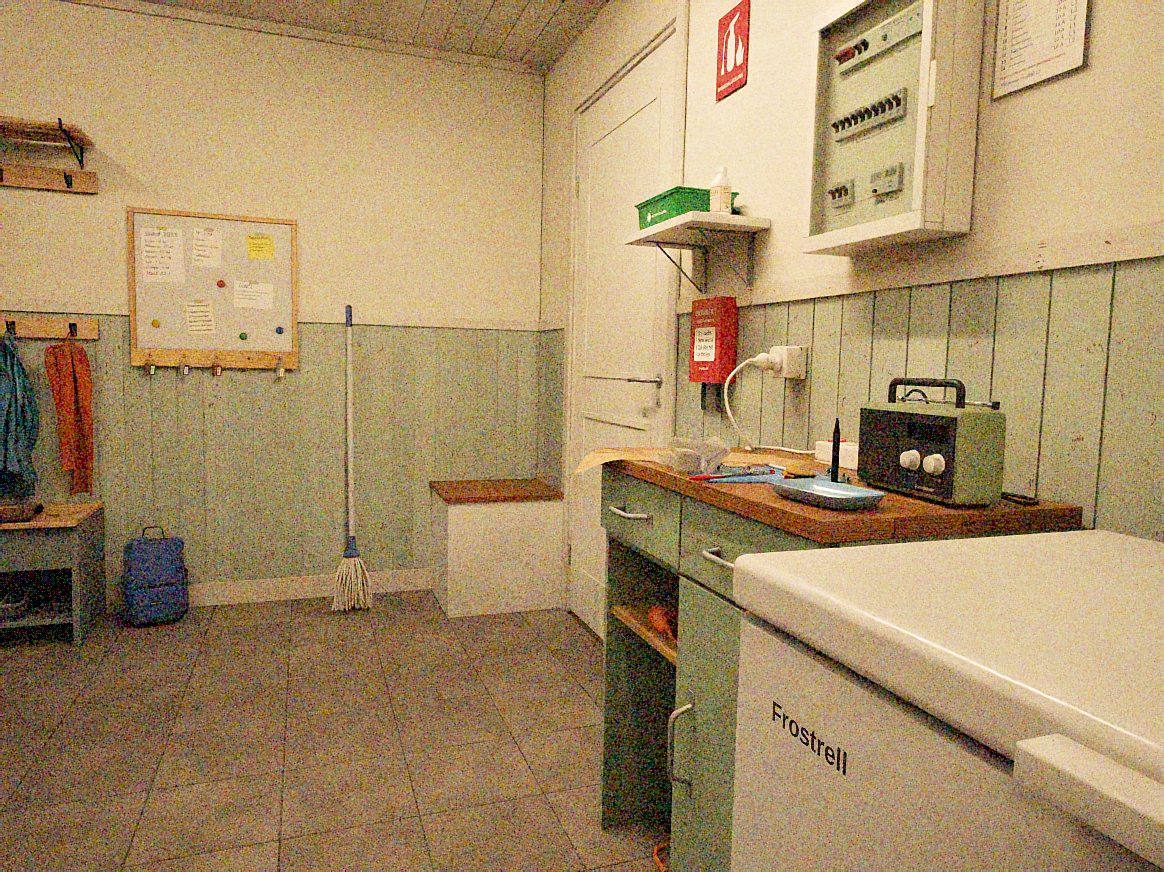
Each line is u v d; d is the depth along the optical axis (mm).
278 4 2970
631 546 1569
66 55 2920
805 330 1711
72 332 2949
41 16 2883
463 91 3427
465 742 2126
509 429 3631
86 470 3037
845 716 645
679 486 1296
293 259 3228
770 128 1836
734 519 1153
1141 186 1025
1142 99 1023
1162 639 570
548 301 3513
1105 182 1071
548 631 3027
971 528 1019
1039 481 1168
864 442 1224
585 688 2500
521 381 3630
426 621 3111
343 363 3353
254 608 3223
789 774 720
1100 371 1078
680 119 2237
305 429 3324
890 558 800
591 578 3008
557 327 3355
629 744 1747
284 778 1923
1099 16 1077
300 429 3317
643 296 2544
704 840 1247
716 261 2081
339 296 3325
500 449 3625
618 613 1663
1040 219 1165
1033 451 1178
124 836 1676
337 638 2898
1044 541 899
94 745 2062
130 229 3019
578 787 1914
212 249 3129
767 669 753
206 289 3135
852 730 636
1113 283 1063
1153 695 469
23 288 2938
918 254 1397
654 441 2472
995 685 501
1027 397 1187
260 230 3184
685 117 2244
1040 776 431
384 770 1971
